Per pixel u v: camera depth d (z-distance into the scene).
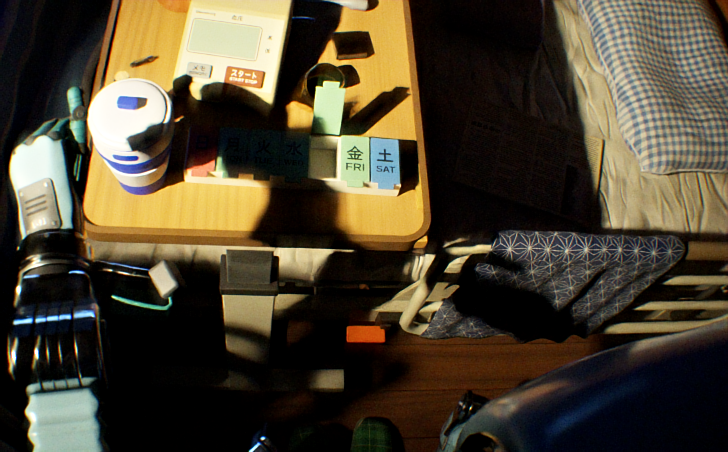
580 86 1.448
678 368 0.287
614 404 0.278
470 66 1.426
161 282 0.527
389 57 0.929
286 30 0.849
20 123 1.205
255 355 1.181
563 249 0.965
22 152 0.531
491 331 1.246
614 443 0.264
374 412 1.480
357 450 1.394
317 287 1.325
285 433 1.433
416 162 0.860
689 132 1.311
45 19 1.302
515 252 0.958
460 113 1.367
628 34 1.404
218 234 0.776
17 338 0.464
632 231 1.303
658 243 0.985
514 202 1.284
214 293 1.275
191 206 0.792
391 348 1.550
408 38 0.943
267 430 1.431
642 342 0.323
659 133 1.308
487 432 0.319
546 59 1.472
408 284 1.291
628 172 1.366
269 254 0.848
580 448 0.267
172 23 0.907
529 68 1.451
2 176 1.071
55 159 0.529
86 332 0.478
